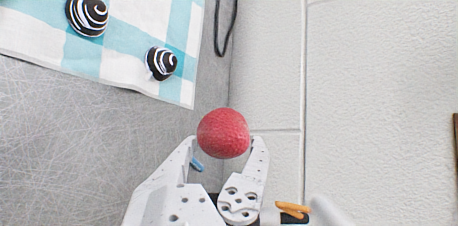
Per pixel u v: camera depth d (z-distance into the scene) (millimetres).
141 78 343
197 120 431
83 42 295
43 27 263
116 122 322
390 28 383
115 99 322
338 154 392
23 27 248
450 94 331
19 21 246
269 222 143
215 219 126
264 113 473
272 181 442
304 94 438
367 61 392
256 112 482
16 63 247
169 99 387
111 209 311
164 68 353
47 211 260
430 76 346
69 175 277
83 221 286
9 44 240
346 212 373
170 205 132
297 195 415
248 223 129
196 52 436
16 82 246
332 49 425
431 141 334
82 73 292
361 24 406
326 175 396
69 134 279
